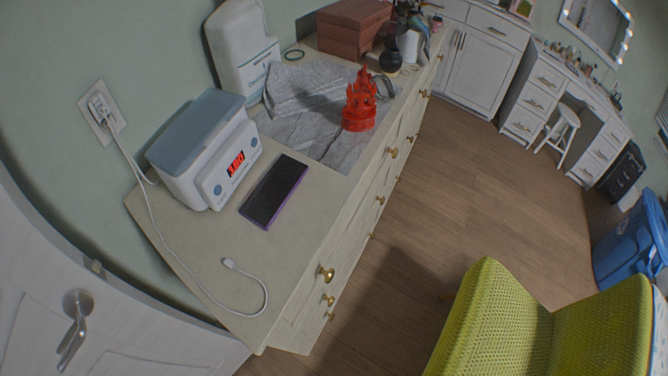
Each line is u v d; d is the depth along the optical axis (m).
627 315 0.337
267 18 0.627
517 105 1.618
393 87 0.627
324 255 0.524
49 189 0.239
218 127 0.378
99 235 0.390
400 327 1.102
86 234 0.353
